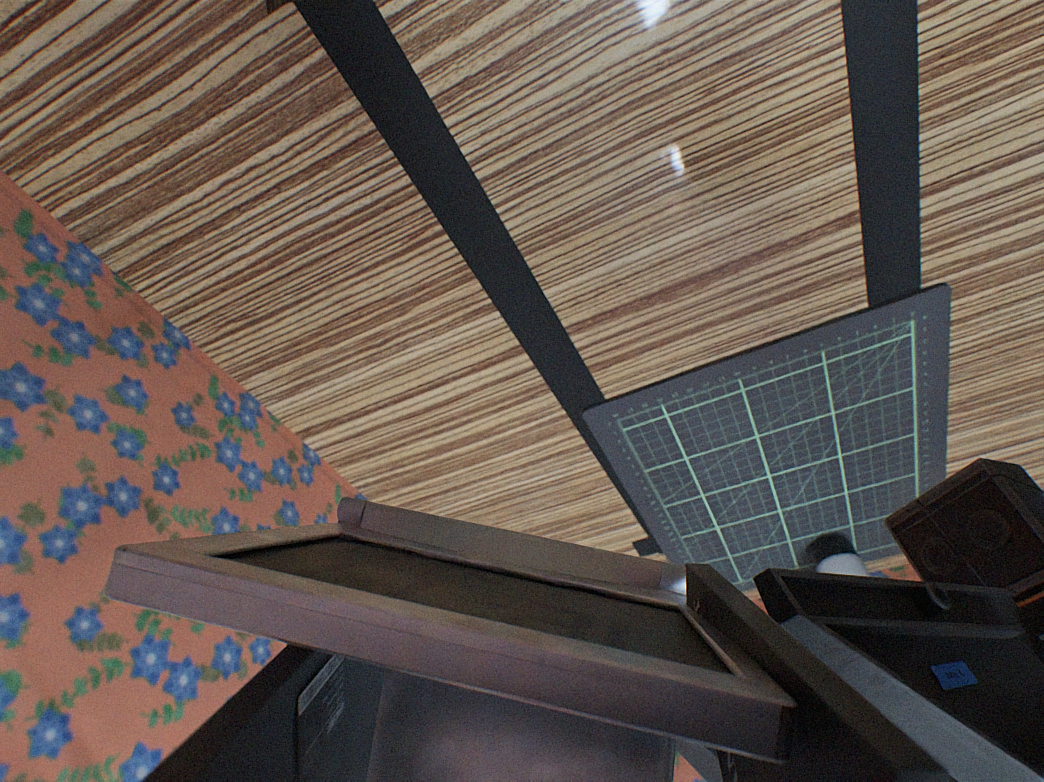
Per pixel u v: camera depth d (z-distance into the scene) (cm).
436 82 26.3
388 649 7.2
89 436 28.0
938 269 33.8
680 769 53.9
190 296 33.6
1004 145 29.0
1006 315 36.2
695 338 36.7
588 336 36.4
